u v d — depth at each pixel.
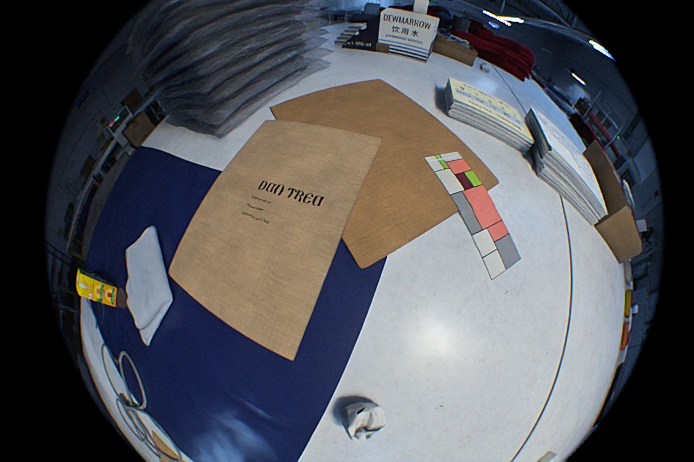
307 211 0.206
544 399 0.103
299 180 0.223
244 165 0.237
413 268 0.192
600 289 0.163
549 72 3.597
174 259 0.179
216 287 0.171
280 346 0.154
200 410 0.107
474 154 0.262
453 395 0.136
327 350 0.158
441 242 0.204
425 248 0.201
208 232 0.196
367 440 0.116
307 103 0.300
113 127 0.777
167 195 0.223
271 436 0.109
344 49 0.481
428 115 0.296
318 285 0.178
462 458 0.088
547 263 0.194
